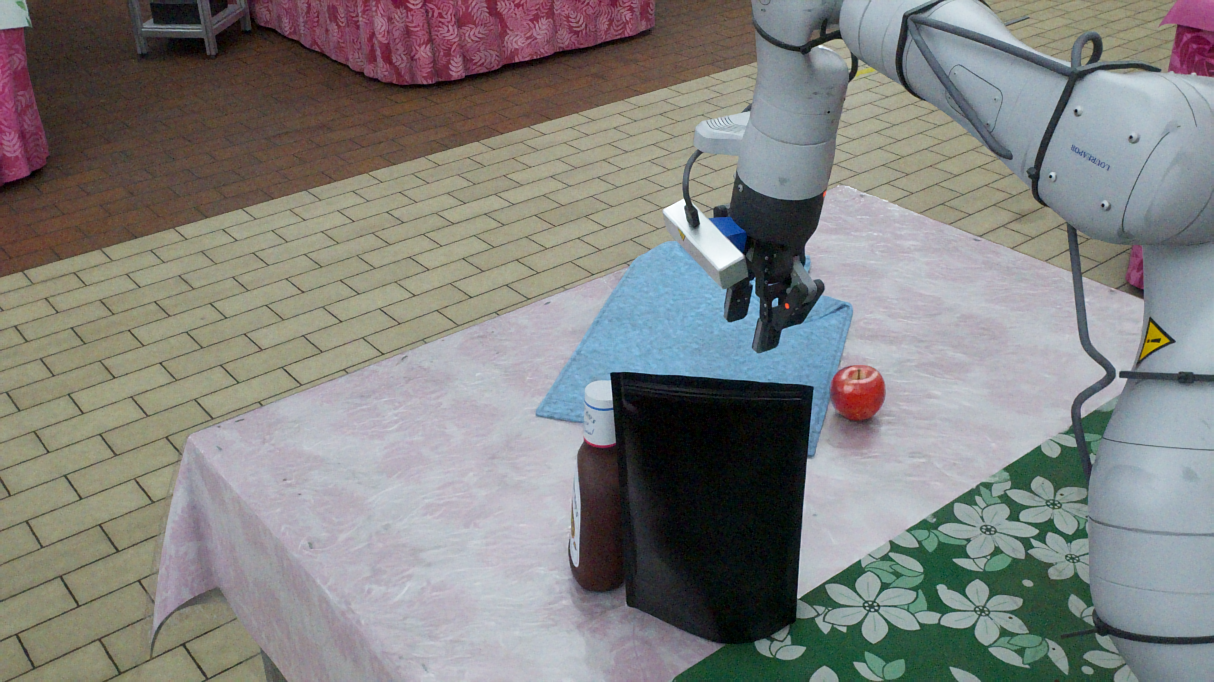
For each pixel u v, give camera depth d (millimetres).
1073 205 646
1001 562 1389
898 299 1949
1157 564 629
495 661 1272
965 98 718
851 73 936
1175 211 613
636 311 1921
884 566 1386
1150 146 605
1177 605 625
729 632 1277
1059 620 1305
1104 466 662
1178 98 611
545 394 1723
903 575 1372
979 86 706
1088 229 645
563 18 5723
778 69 903
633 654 1276
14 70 4404
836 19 876
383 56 5409
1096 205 632
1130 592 640
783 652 1272
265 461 1594
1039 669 1243
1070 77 642
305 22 5888
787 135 934
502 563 1407
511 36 5579
